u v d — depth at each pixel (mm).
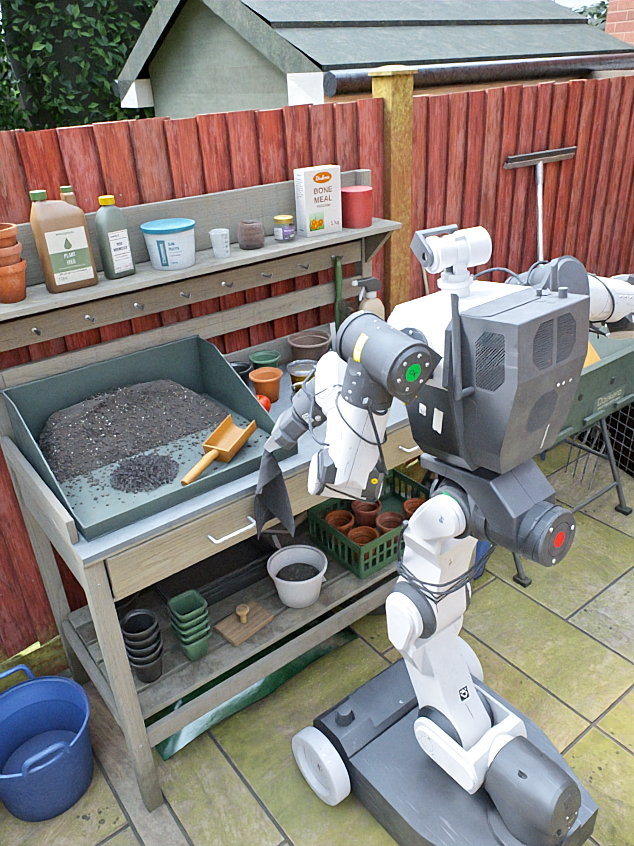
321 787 1821
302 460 1699
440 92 3533
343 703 1843
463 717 1633
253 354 2126
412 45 3513
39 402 1764
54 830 1786
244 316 2098
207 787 1873
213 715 1986
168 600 1836
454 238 1173
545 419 1191
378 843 1716
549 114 2787
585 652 2230
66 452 1689
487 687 1919
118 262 1705
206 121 1890
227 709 2009
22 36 6256
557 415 1215
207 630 1884
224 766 1927
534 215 2950
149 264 1836
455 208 2631
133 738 1678
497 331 1061
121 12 6253
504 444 1136
